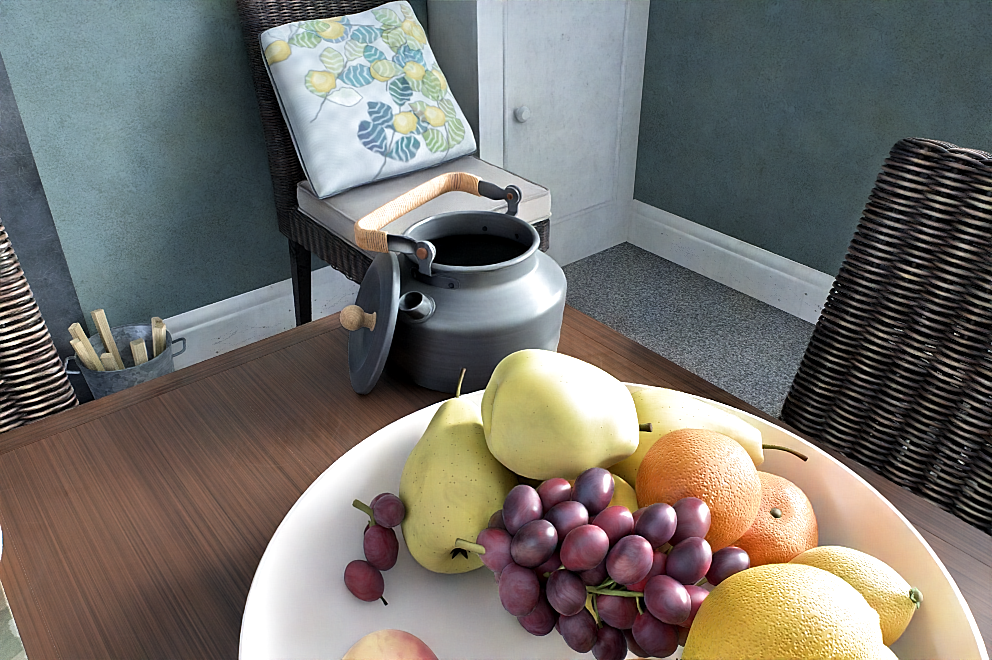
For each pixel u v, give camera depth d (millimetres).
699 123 2269
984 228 626
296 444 566
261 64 1698
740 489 380
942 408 657
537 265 625
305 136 1609
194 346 1996
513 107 2101
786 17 1963
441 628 420
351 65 1646
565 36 2117
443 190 684
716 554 363
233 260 1990
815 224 2089
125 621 438
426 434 447
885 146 1878
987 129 1697
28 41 1535
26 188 1622
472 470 412
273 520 503
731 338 2113
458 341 582
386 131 1648
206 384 630
